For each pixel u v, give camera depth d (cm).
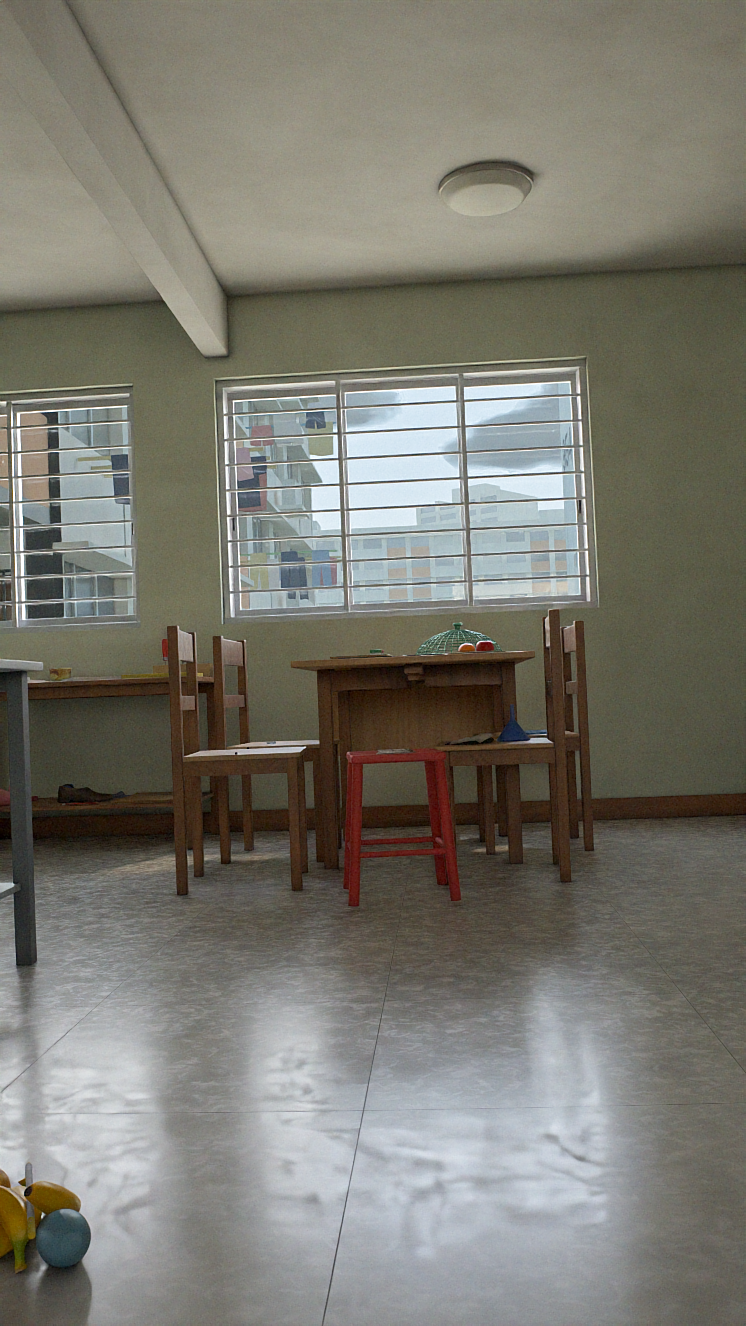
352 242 479.2
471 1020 208.8
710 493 519.2
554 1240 123.2
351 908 325.4
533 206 450.0
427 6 314.4
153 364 538.9
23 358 543.4
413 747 486.9
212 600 533.7
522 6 316.0
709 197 446.9
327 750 402.7
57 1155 152.3
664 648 518.7
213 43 328.2
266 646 531.4
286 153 397.8
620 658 520.0
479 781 459.1
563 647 459.6
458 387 540.0
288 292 535.4
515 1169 142.3
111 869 422.3
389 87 356.6
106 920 321.2
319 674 403.6
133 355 539.7
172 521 536.1
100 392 545.4
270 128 379.6
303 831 396.2
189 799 472.2
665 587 519.5
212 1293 114.8
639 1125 154.9
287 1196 137.1
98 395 545.6
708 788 515.6
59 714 537.3
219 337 513.6
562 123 383.8
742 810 513.1
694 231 480.5
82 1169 147.4
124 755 534.6
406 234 473.0
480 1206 132.3
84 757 535.9
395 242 481.0
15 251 472.8
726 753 515.5
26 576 545.8
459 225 465.9
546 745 355.9
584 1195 134.0
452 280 528.4
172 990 239.5
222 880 386.1
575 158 409.9
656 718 518.1
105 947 285.0
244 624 532.4
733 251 504.4
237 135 383.4
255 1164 147.1
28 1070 189.2
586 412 529.1
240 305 536.8
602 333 524.7
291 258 494.0
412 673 372.9
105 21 314.9
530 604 528.4
